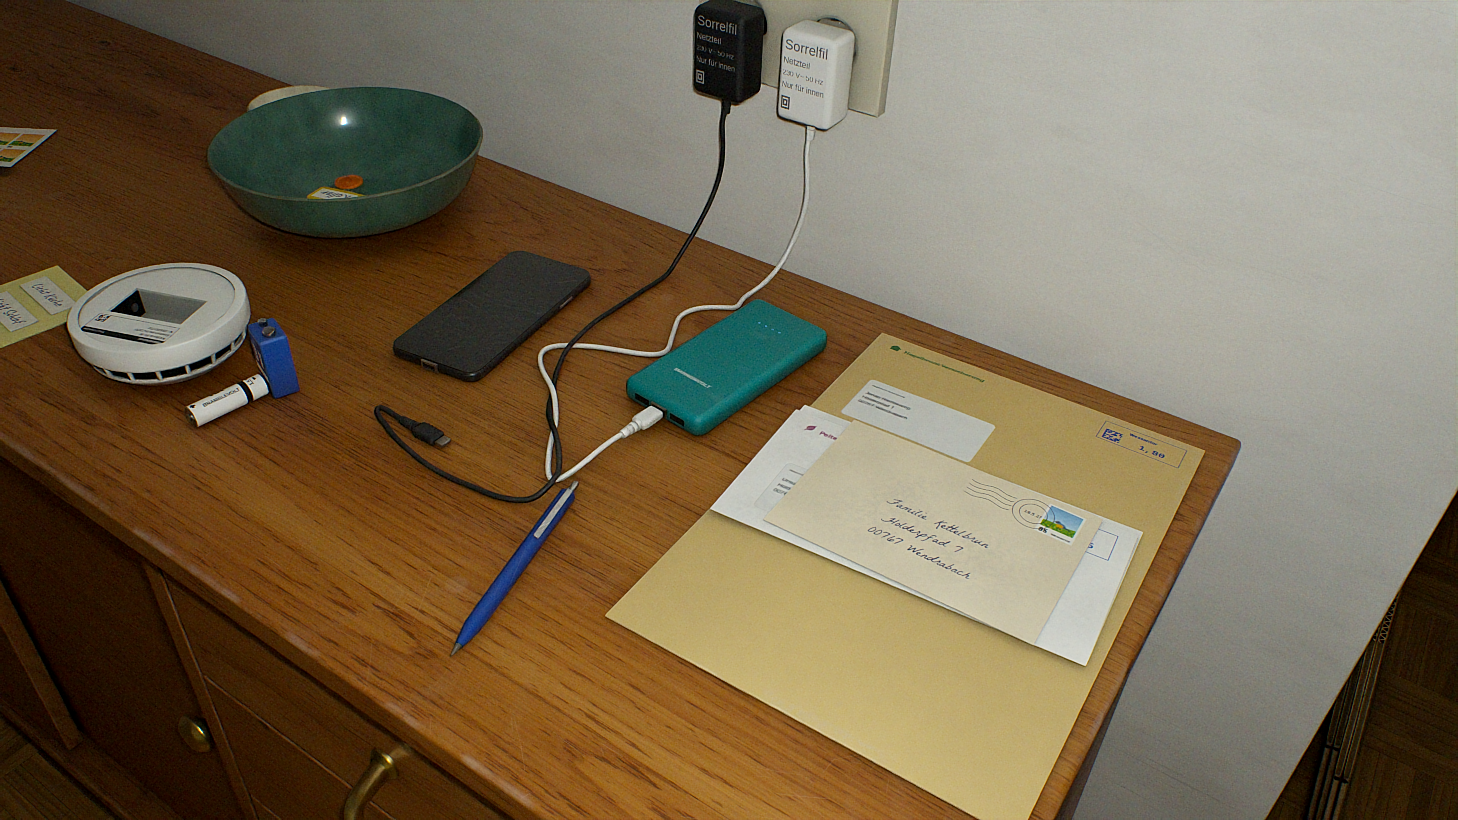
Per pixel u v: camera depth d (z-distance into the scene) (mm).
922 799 511
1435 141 595
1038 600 597
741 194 885
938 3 714
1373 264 643
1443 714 1596
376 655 565
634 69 884
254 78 1135
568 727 535
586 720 538
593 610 593
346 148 971
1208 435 729
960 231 788
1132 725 928
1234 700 855
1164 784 941
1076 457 699
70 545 892
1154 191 695
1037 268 768
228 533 629
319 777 712
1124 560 626
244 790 834
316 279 841
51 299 804
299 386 737
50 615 1048
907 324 820
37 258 850
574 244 895
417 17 996
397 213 840
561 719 538
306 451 686
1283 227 661
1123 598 609
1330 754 1012
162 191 941
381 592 598
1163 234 705
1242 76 633
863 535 632
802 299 842
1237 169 660
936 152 768
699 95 860
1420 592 1784
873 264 845
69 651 1076
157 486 657
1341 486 721
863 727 537
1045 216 745
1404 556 720
